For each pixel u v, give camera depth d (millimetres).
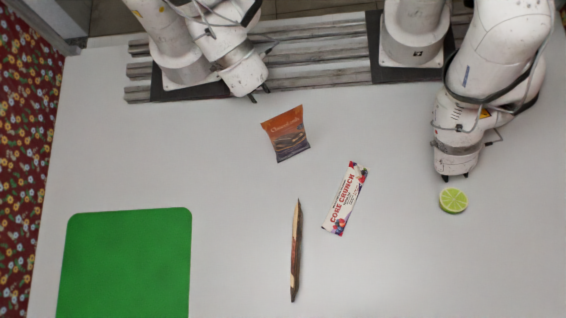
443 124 654
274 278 809
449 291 769
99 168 921
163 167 905
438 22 806
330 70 898
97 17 2036
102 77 992
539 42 442
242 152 896
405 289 778
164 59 855
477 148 675
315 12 1909
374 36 905
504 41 440
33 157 889
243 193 868
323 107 907
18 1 848
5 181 808
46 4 1787
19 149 850
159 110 948
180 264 833
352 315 774
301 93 923
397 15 805
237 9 662
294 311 787
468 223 801
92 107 970
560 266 761
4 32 830
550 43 895
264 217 848
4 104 818
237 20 668
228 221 853
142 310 814
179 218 862
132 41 977
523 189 809
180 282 822
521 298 752
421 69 869
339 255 809
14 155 836
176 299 813
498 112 631
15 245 823
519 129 846
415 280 781
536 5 420
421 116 877
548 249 772
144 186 896
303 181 862
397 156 856
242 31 687
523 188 810
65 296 839
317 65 940
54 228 890
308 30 935
